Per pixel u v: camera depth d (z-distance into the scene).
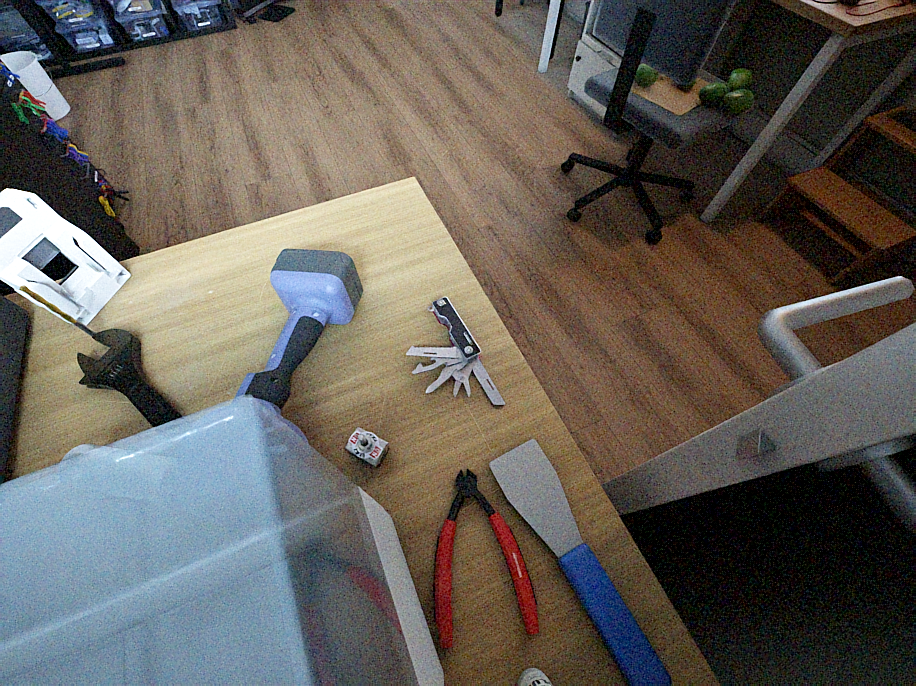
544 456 0.346
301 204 1.786
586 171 1.884
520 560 0.304
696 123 1.265
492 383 0.387
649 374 1.333
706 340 1.398
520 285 1.534
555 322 1.444
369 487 0.343
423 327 0.427
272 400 0.320
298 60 2.477
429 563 0.313
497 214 1.738
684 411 1.264
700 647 0.419
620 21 1.153
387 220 0.512
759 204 1.756
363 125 2.099
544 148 1.979
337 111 2.172
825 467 0.218
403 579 0.247
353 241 0.493
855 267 1.430
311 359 0.408
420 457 0.356
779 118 1.303
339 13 2.831
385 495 0.339
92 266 0.425
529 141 2.010
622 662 0.268
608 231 1.678
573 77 2.099
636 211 1.739
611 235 1.666
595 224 1.700
